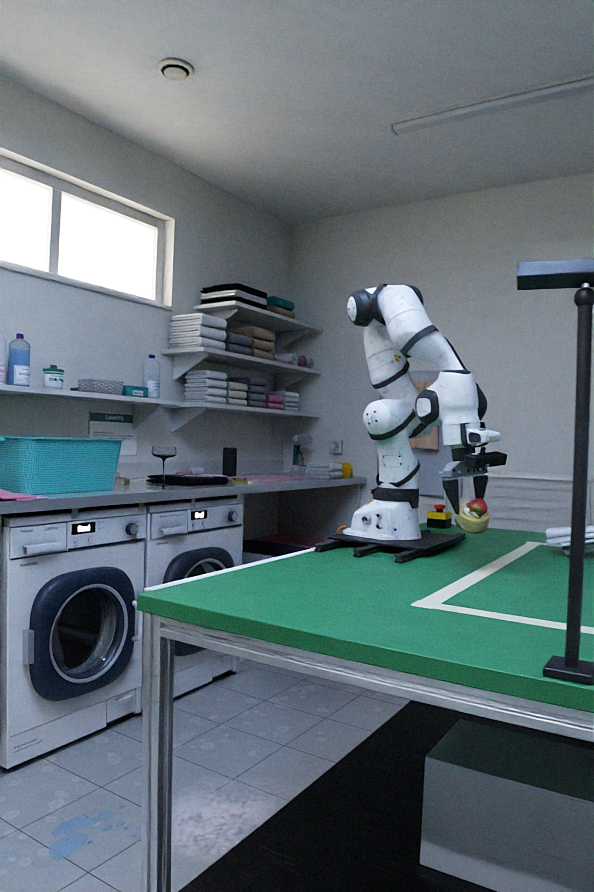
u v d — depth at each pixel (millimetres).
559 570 1529
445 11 2124
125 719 2516
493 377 3644
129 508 2454
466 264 3733
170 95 2741
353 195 3844
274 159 3373
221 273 3819
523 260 3554
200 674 2839
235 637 1075
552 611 1141
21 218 2807
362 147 3198
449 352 1662
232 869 1295
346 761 1775
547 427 3480
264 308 3715
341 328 4184
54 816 1832
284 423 4256
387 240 4009
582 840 1156
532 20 2144
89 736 2355
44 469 2242
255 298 3652
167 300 3495
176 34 2303
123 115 2925
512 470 3581
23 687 2087
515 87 2578
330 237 4234
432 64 2446
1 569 2056
